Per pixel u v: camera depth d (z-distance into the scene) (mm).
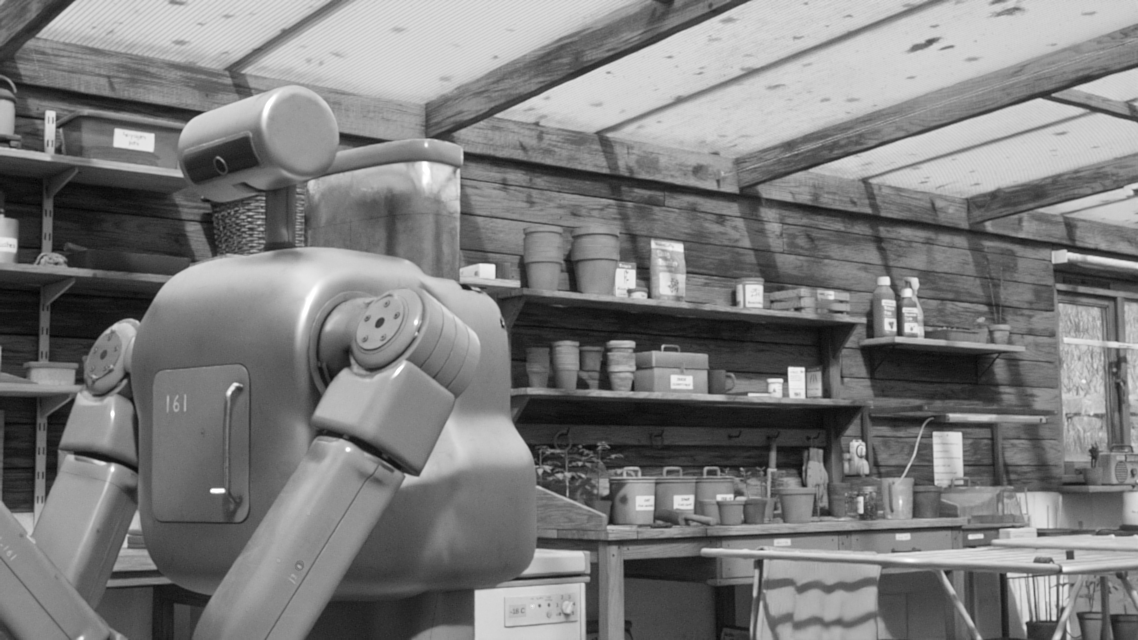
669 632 5327
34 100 4086
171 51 4263
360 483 1610
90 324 4126
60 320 4076
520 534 1895
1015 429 6698
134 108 4262
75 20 3992
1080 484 7019
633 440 5255
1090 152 5916
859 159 5845
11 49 3841
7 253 3831
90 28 4055
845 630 3001
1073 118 5418
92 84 4160
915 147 5709
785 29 4336
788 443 5736
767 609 2868
